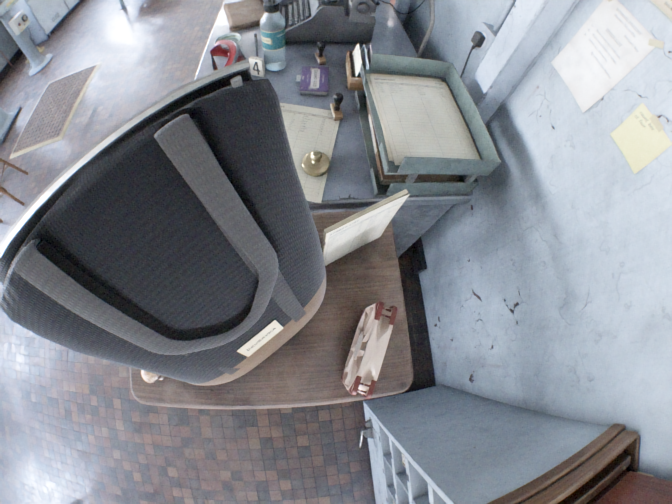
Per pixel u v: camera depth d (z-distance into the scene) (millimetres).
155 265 166
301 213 257
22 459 647
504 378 696
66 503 644
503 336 714
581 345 437
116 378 984
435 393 986
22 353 881
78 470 754
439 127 572
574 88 391
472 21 647
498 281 739
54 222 102
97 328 154
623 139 313
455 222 966
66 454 767
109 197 121
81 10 2049
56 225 103
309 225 279
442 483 365
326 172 606
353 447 1044
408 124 561
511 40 449
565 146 454
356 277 459
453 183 578
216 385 375
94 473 776
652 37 192
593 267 415
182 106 138
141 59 1670
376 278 462
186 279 194
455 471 395
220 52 696
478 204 814
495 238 743
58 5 1708
